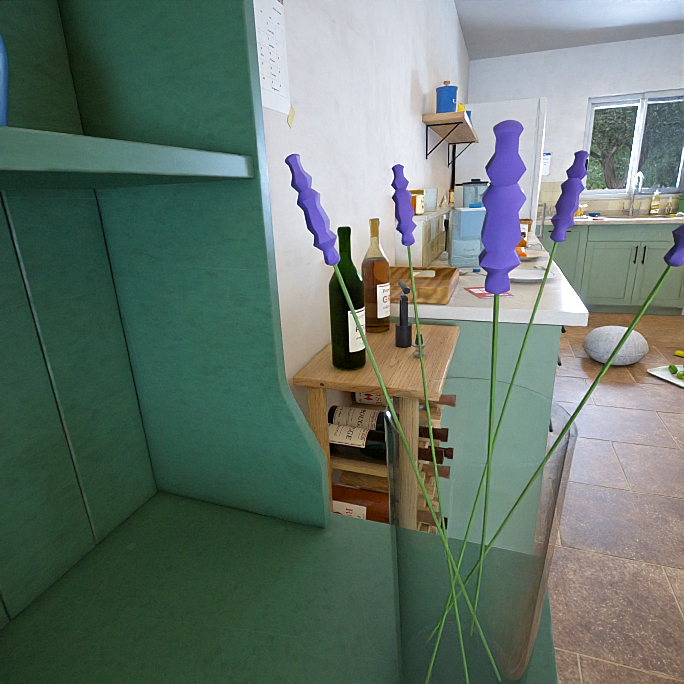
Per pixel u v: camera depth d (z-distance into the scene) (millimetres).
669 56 3962
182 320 447
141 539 467
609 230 4058
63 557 424
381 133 1504
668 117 4136
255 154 366
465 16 3338
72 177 250
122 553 449
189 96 369
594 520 1663
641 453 2061
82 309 426
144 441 516
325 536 461
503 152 121
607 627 1255
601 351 3004
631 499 1764
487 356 1244
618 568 1448
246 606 385
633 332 3021
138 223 428
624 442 2156
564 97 4326
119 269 454
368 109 1346
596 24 3601
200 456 500
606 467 1972
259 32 737
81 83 400
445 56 2833
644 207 4379
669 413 2405
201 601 391
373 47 1352
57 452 411
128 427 491
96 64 389
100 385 452
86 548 448
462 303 1262
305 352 1016
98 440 454
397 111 1700
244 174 357
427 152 2370
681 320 4003
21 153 190
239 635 359
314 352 1068
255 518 491
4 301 357
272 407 443
